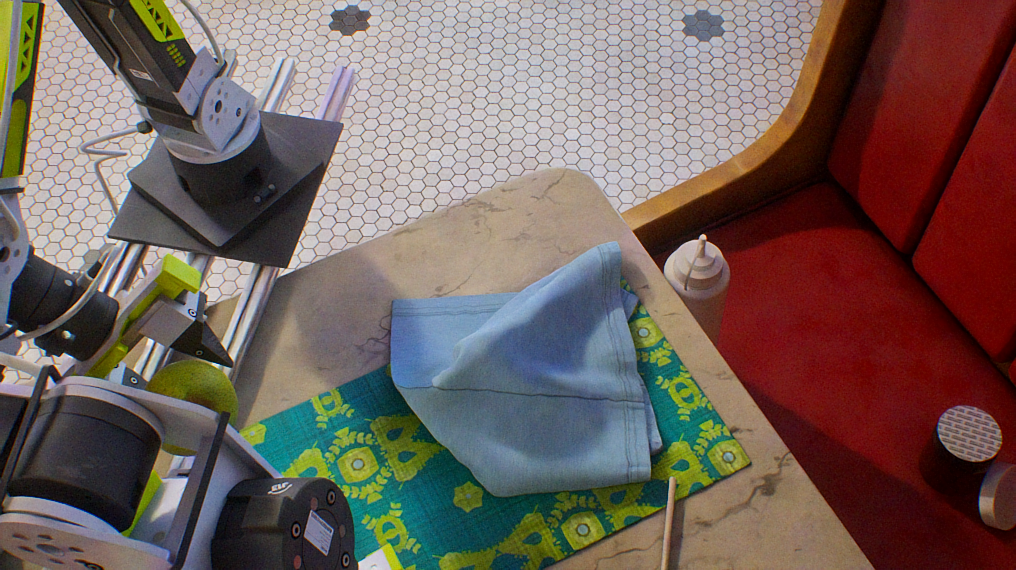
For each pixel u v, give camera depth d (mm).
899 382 1427
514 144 2273
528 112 2318
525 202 1232
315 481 558
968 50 1268
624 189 2203
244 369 1129
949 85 1313
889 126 1431
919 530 1322
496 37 2436
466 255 1197
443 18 2472
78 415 527
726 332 1474
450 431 1051
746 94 2327
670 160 2239
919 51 1337
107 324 954
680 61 2383
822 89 1471
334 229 2171
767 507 1036
